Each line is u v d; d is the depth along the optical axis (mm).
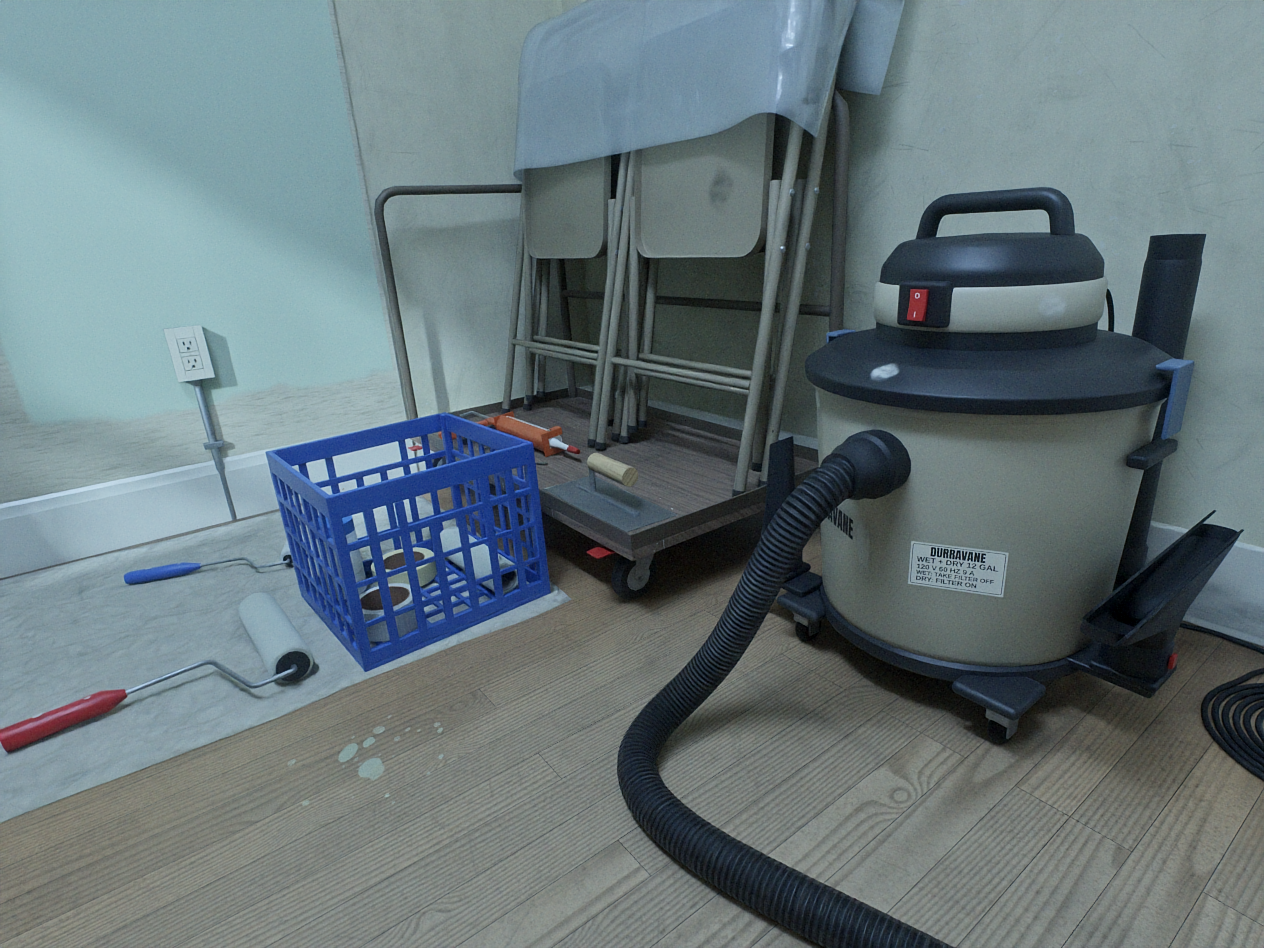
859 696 931
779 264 1162
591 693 969
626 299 1595
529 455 1149
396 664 1059
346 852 738
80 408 1461
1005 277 742
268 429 1688
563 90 1618
